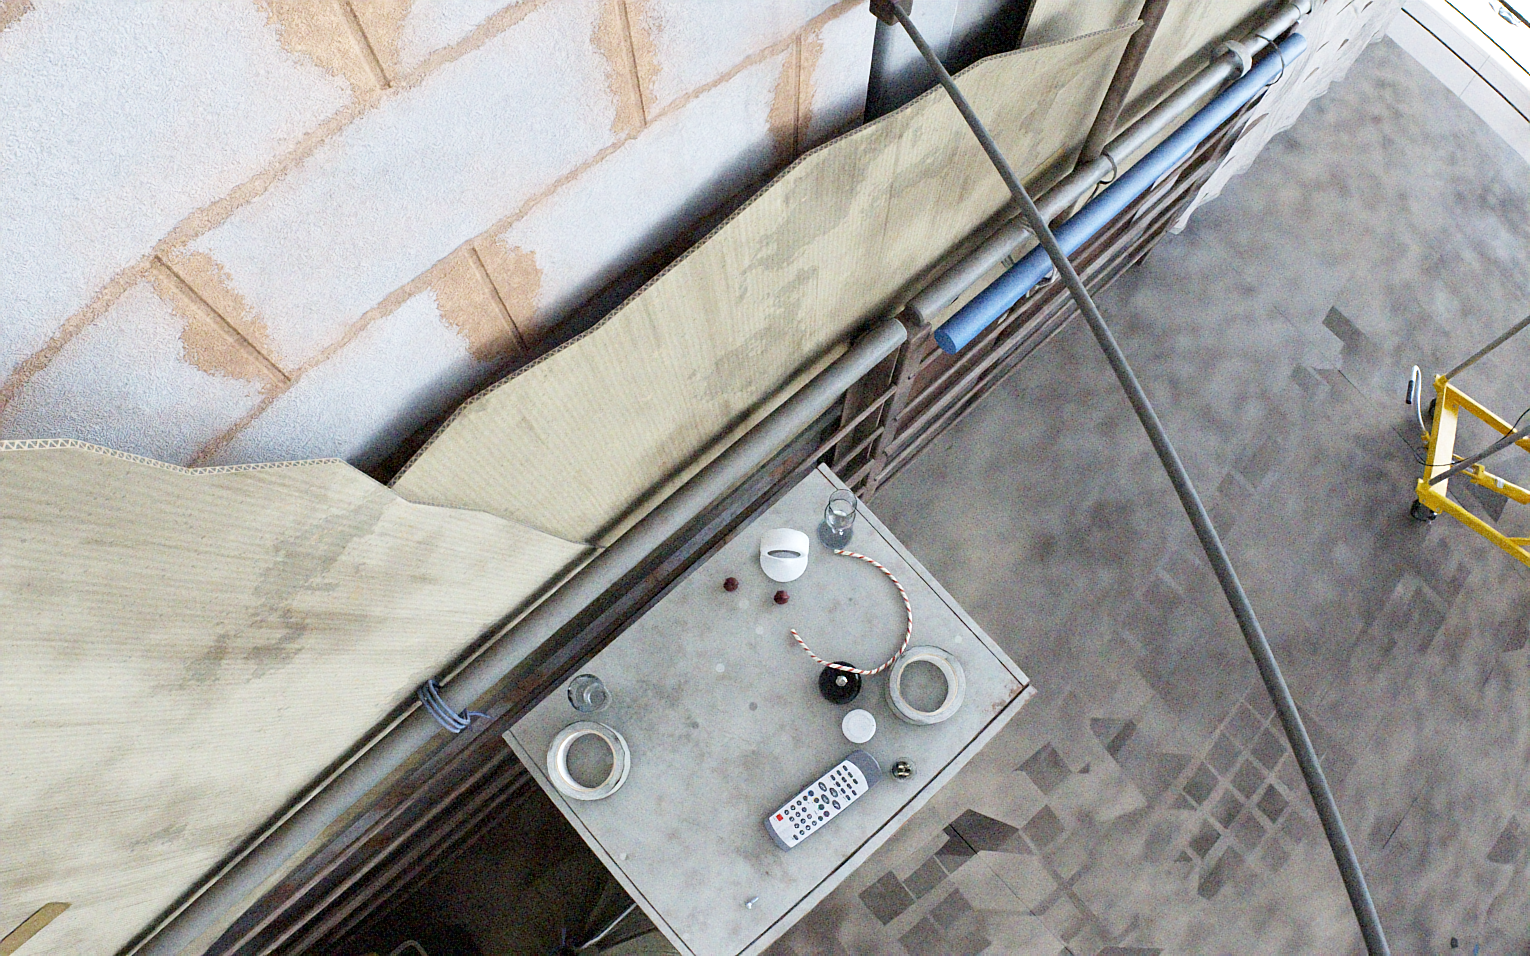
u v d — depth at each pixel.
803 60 0.723
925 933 1.826
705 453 1.175
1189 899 1.833
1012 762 1.957
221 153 0.395
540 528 0.964
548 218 0.654
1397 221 2.518
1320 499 2.174
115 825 0.682
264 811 0.942
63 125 0.310
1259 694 1.998
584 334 0.731
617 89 0.593
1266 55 1.461
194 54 0.340
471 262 0.626
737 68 0.670
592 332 0.733
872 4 0.687
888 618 1.152
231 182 0.414
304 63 0.394
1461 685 1.987
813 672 1.128
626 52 0.568
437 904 1.837
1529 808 1.856
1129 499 2.175
